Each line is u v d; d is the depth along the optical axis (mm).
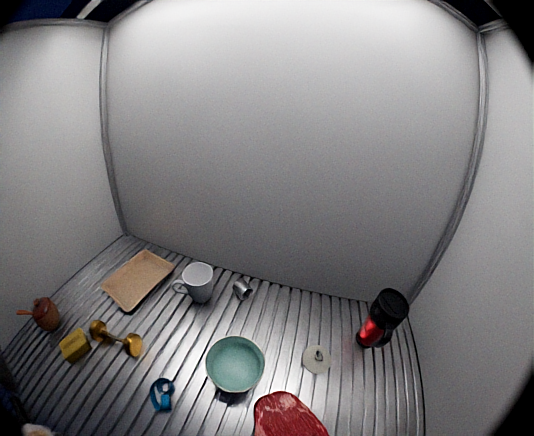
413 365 292
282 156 399
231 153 430
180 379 299
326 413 245
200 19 284
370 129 313
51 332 261
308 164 389
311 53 279
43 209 330
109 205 618
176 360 336
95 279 481
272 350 385
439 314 293
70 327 309
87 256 531
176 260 626
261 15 258
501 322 88
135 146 503
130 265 559
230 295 523
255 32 283
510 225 115
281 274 553
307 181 407
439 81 199
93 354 284
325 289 531
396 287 452
